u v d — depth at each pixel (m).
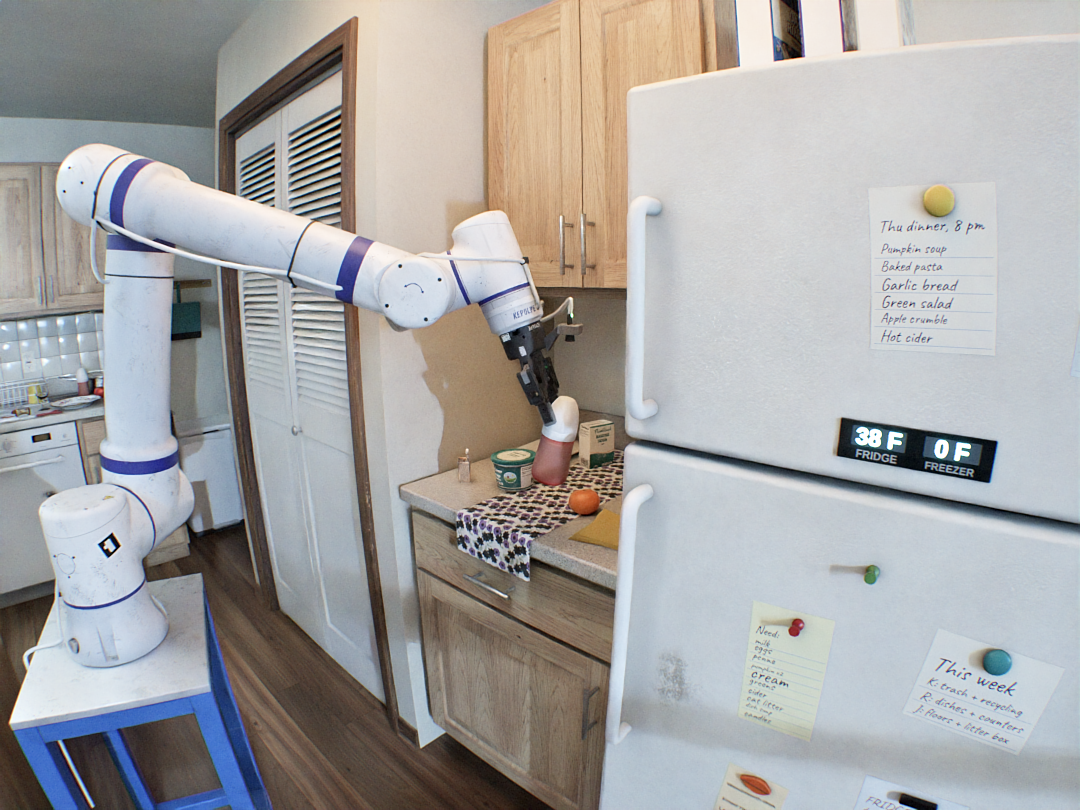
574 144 1.222
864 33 0.629
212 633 1.086
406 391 1.367
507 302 0.888
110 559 0.764
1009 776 0.440
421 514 1.345
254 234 0.710
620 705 0.776
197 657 0.813
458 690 1.375
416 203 1.311
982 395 0.453
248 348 1.997
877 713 0.552
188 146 2.838
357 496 1.564
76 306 2.296
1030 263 0.404
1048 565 0.417
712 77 0.589
